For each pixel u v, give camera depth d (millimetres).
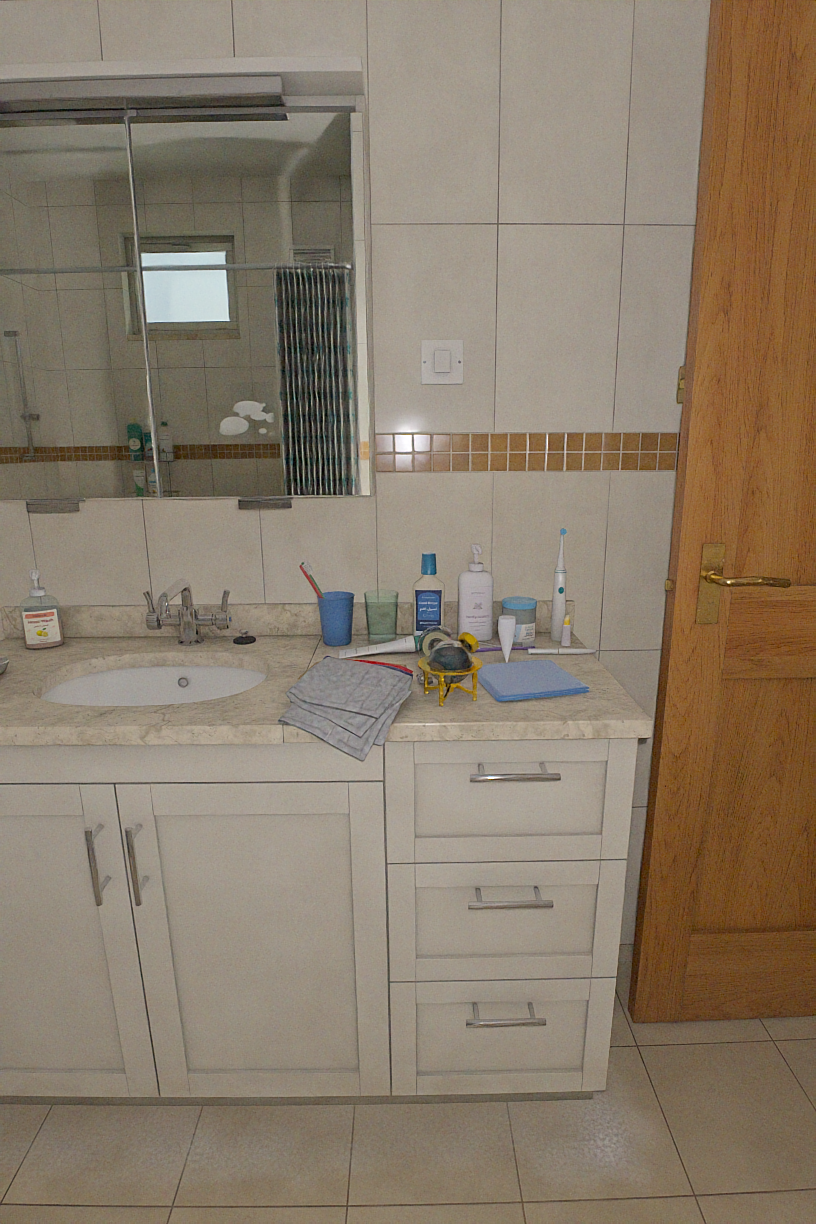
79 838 1049
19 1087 1163
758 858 1347
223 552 1416
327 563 1425
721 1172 1125
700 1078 1304
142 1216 1065
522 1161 1153
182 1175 1130
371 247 1275
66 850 1054
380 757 1011
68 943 1097
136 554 1415
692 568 1183
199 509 1394
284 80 1040
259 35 1185
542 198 1258
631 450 1375
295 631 1437
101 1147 1176
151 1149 1174
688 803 1298
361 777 1019
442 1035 1152
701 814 1304
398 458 1374
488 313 1307
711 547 1169
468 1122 1225
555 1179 1122
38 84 1018
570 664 1235
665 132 1232
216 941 1099
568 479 1388
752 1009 1425
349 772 1017
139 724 978
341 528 1407
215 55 1191
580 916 1096
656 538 1421
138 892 1016
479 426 1360
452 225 1268
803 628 1213
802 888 1366
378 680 1034
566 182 1251
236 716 1006
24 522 1395
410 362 1328
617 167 1246
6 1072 1155
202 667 1344
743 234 1050
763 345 1105
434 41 1191
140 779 1016
